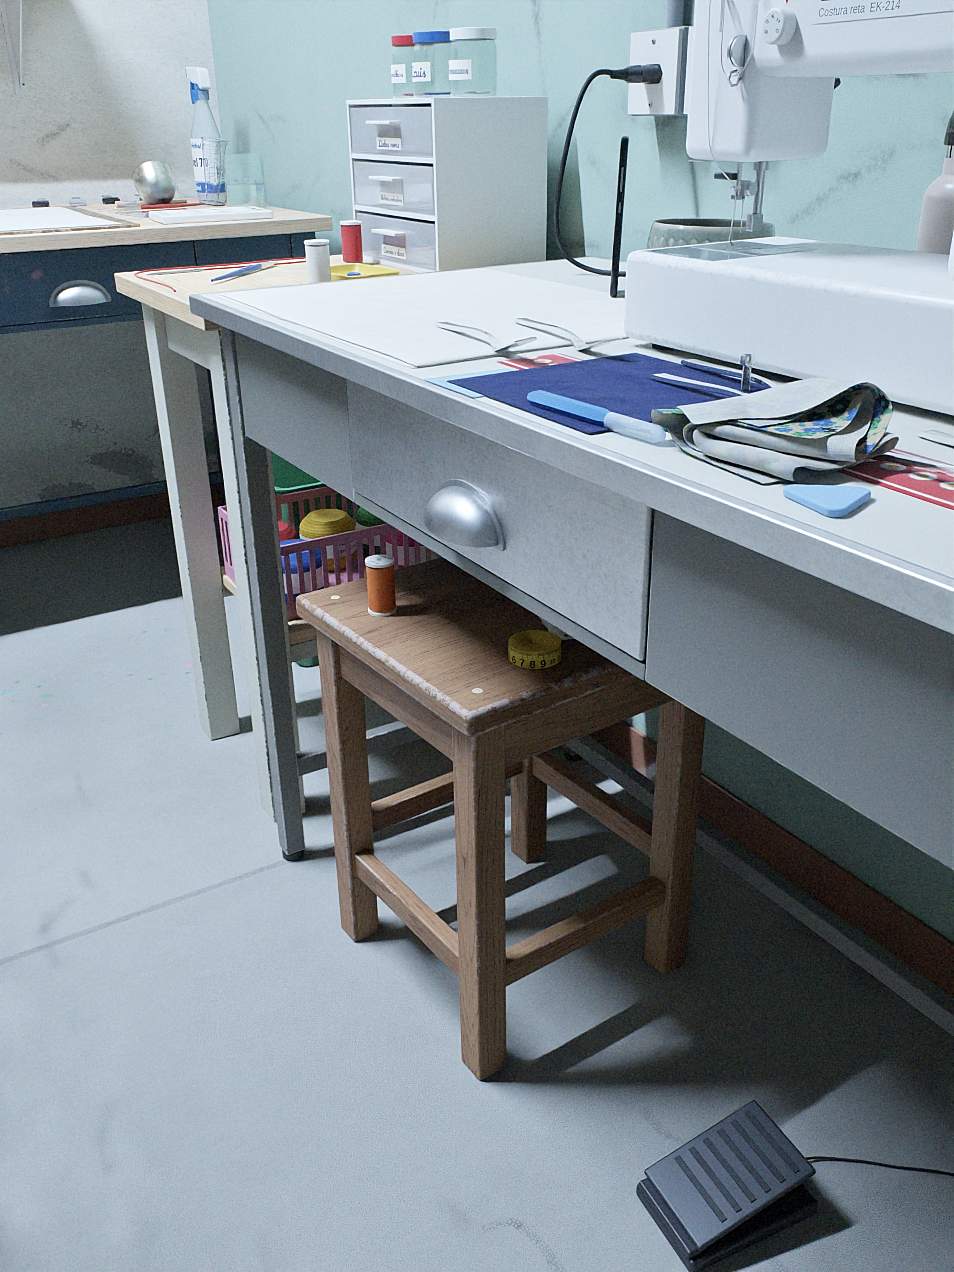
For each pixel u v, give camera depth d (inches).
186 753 69.78
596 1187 41.44
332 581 65.59
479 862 41.31
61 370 100.79
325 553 60.73
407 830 61.95
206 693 69.63
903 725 21.03
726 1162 40.15
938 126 40.73
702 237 38.65
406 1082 46.00
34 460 102.38
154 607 90.42
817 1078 45.88
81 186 96.30
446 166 55.50
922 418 27.55
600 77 55.63
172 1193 41.54
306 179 87.59
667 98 49.75
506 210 58.08
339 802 50.60
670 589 26.09
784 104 32.02
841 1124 43.83
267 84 89.65
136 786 66.47
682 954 51.51
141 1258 39.25
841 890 54.06
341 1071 46.58
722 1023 48.66
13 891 57.73
